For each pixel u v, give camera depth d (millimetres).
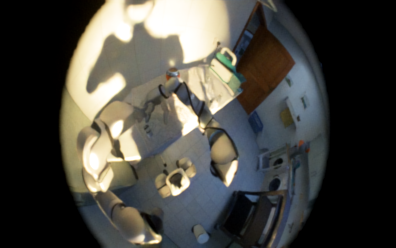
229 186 1211
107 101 345
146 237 58
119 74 323
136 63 380
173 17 281
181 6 229
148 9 147
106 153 69
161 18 247
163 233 579
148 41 326
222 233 798
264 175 1514
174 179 369
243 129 1831
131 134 315
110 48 153
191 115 449
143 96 407
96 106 260
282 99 1142
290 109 924
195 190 1065
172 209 860
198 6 264
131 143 301
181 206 915
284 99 1069
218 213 973
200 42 587
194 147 1323
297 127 800
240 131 1770
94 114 265
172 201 912
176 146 1246
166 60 548
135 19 149
